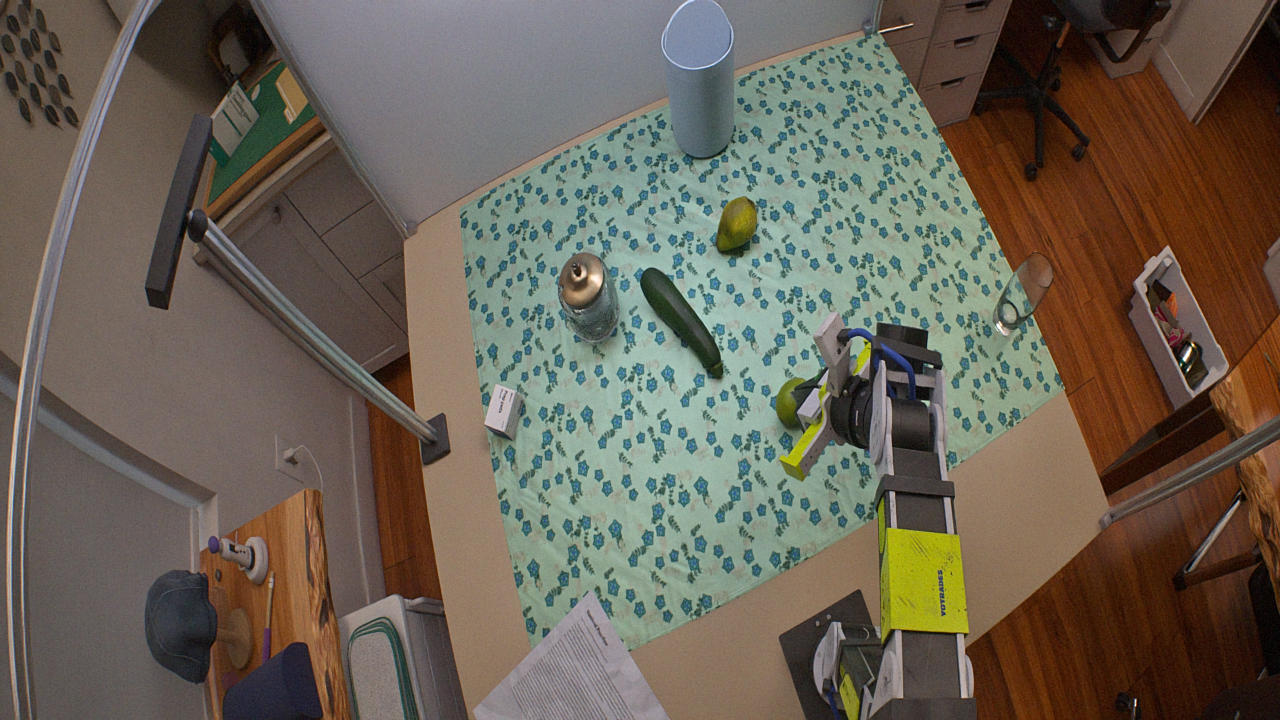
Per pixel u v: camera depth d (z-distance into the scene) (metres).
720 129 0.995
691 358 0.918
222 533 0.791
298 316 0.500
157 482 0.645
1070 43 2.309
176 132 0.749
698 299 0.952
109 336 0.498
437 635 0.980
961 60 1.767
